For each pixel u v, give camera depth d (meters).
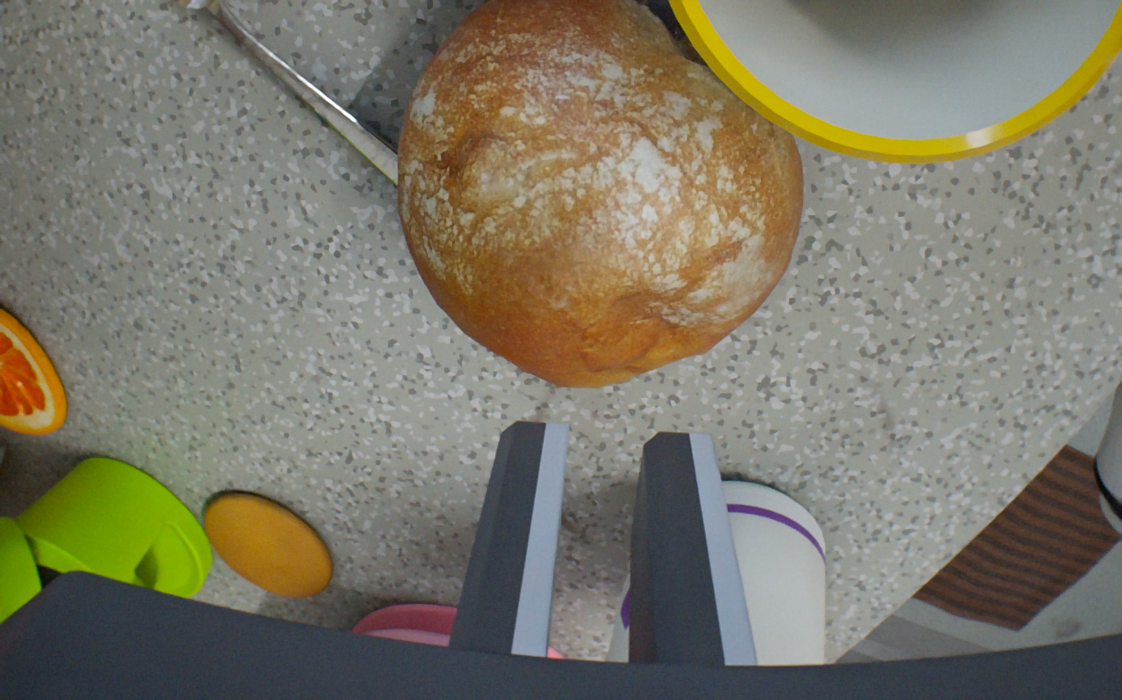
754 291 0.215
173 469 0.349
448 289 0.222
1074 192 0.236
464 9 0.253
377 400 0.309
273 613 0.374
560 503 0.104
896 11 0.209
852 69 0.175
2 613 0.267
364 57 0.264
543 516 0.101
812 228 0.256
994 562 1.373
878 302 0.260
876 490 0.284
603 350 0.217
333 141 0.275
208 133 0.284
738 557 0.253
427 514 0.325
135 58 0.280
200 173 0.290
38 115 0.297
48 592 0.062
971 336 0.258
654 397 0.286
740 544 0.258
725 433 0.286
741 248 0.205
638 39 0.211
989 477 0.274
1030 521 1.329
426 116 0.220
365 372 0.305
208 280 0.306
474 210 0.206
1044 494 1.304
